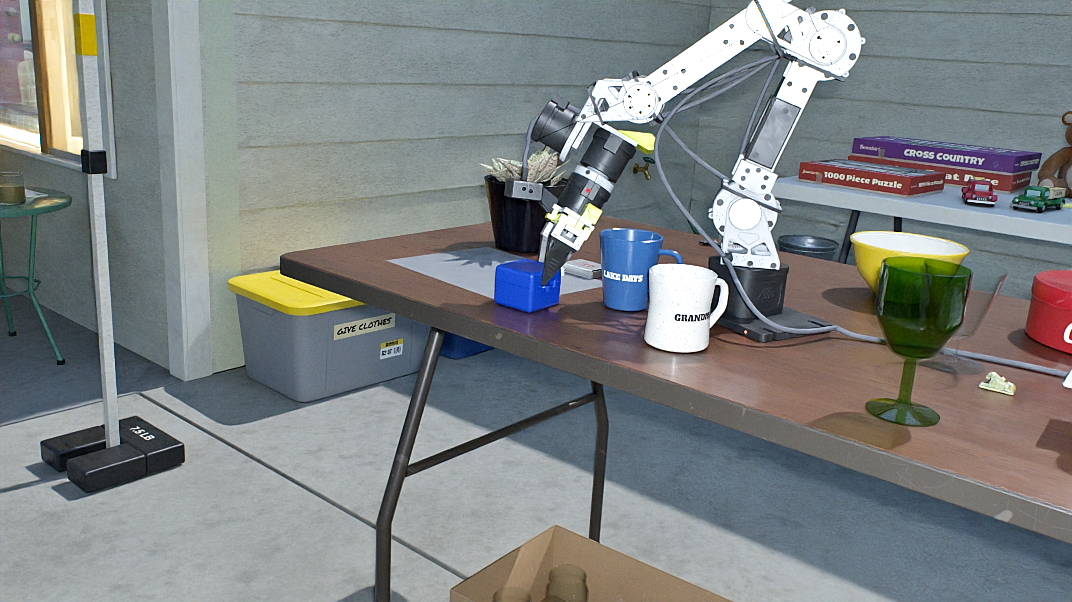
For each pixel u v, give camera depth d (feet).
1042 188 7.804
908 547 7.096
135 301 10.046
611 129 4.027
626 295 4.089
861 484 8.106
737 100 15.580
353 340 9.336
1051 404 3.287
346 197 10.629
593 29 13.387
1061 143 12.566
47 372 9.536
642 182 15.205
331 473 7.720
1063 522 2.511
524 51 12.395
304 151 10.086
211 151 9.230
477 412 9.165
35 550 6.368
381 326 9.558
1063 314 3.895
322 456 8.019
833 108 14.534
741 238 3.978
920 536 7.273
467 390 9.724
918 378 3.475
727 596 6.308
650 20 14.413
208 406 8.925
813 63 3.772
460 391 9.685
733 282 4.017
